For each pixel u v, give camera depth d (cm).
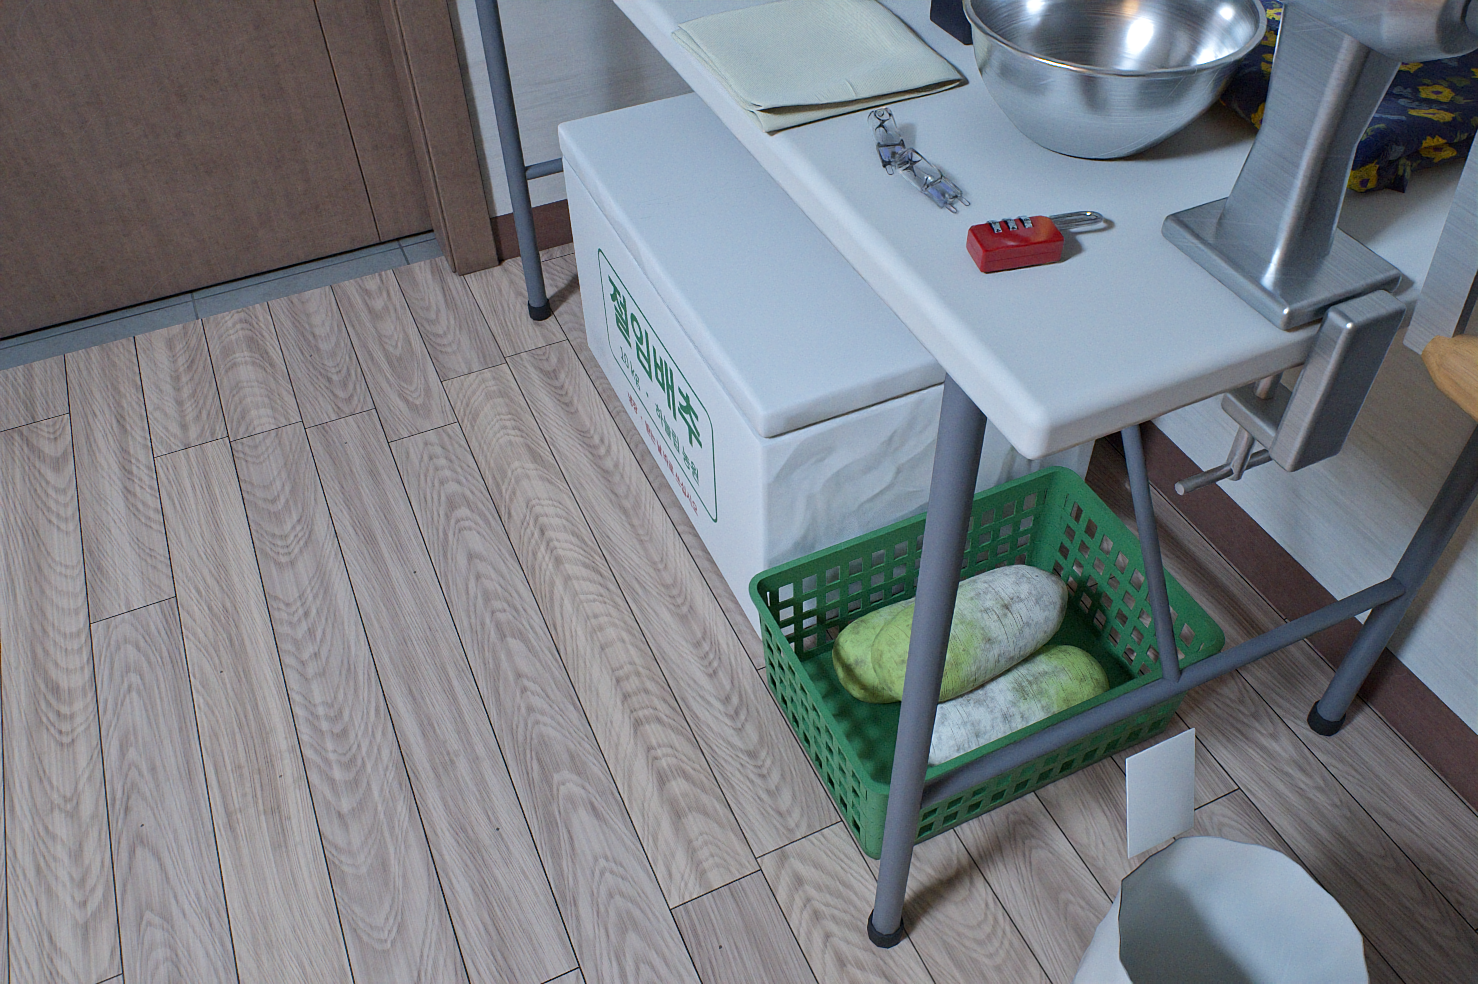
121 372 160.3
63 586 134.3
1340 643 122.4
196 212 164.5
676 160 132.6
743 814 113.5
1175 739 75.1
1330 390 49.8
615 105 168.5
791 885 108.4
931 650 73.9
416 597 132.5
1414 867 108.9
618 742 119.2
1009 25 61.9
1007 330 49.3
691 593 132.4
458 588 133.3
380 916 106.9
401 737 119.9
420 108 155.6
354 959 104.2
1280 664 124.7
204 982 103.0
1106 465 145.6
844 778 107.3
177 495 144.0
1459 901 106.6
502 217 172.3
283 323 167.3
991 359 48.1
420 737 119.9
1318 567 122.1
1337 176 47.9
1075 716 94.0
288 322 167.4
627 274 130.2
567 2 155.9
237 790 116.0
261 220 169.2
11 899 108.5
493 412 153.7
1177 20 61.0
